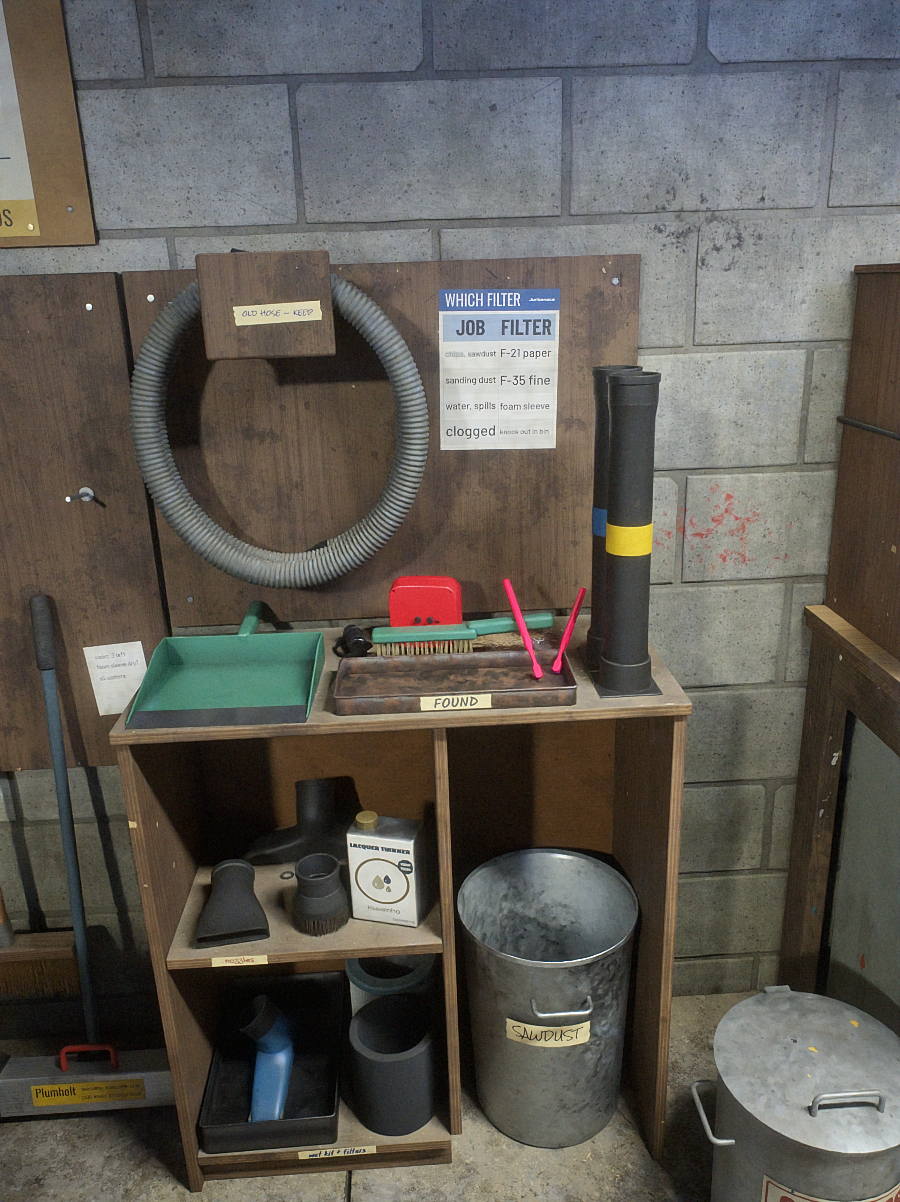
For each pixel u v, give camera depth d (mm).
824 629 1577
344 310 1291
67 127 1353
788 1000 1412
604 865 1690
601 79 1377
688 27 1360
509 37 1352
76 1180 1578
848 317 1505
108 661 1610
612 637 1313
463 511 1556
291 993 1852
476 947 1525
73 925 1655
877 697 1437
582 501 1561
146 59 1342
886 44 1380
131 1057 1704
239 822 1734
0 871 1757
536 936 1788
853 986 1676
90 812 1726
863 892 1620
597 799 1757
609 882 1682
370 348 1464
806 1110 1224
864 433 1477
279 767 1701
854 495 1520
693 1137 1617
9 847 1742
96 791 1713
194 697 1356
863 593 1505
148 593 1575
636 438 1213
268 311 1266
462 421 1508
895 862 1504
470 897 1670
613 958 1494
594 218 1442
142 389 1351
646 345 1504
